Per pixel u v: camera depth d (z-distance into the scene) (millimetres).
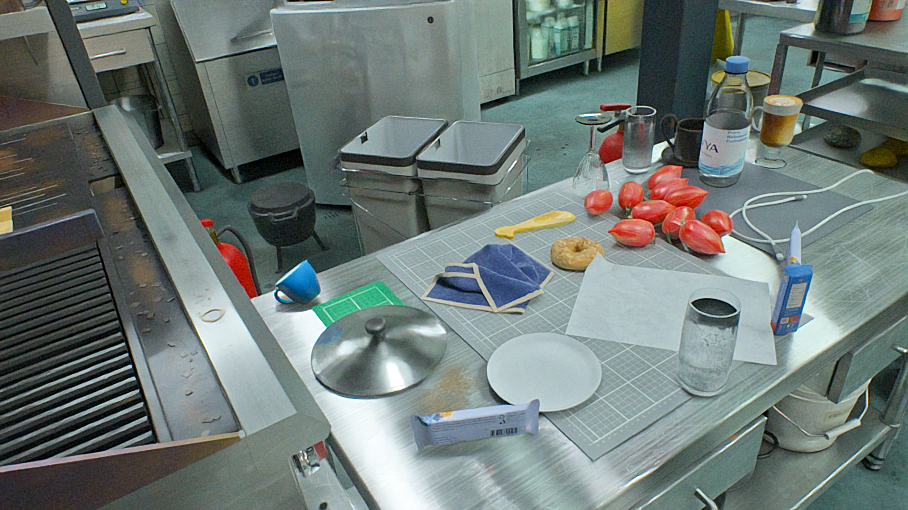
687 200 1193
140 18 2722
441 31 2412
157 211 958
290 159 3469
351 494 1393
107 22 2698
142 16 2758
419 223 2115
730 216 1217
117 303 775
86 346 707
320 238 2699
